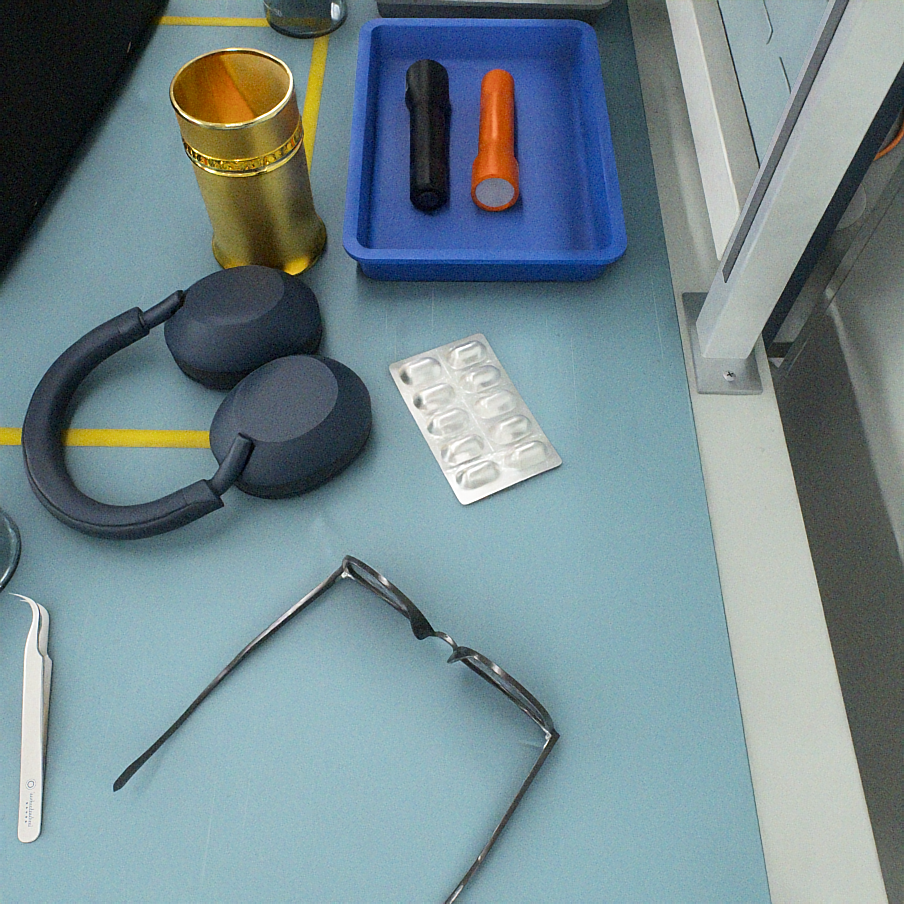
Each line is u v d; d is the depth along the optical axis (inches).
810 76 14.58
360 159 22.36
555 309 21.59
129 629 17.15
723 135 19.49
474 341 20.63
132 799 15.51
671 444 19.57
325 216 23.18
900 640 20.51
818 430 25.25
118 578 17.71
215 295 19.41
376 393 20.19
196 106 19.68
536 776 15.81
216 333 18.88
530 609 17.48
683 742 16.16
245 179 19.10
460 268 21.30
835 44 13.74
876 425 21.83
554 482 19.02
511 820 15.41
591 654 17.01
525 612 17.44
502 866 15.02
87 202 23.34
